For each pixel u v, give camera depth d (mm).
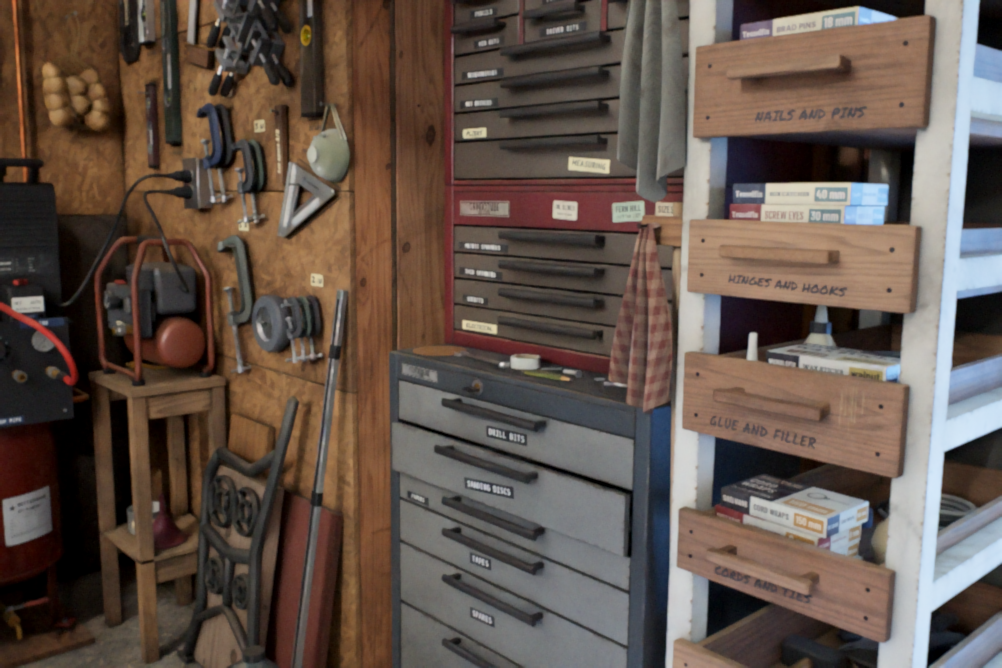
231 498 2177
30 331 2188
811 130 1098
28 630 2414
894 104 1021
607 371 1638
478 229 1864
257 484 2128
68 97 2555
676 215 1307
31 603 2274
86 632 2407
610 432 1468
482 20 1748
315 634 2018
